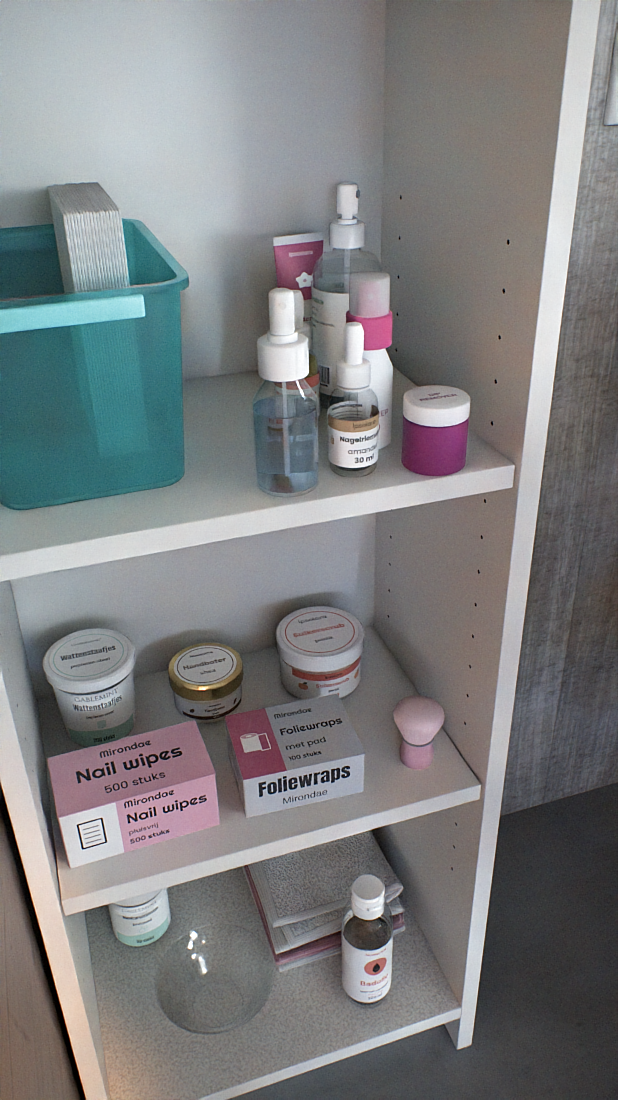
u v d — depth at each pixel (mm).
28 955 662
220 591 915
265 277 773
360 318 610
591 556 1086
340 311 675
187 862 726
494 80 573
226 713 865
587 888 1169
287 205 750
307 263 702
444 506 764
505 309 611
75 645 833
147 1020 948
